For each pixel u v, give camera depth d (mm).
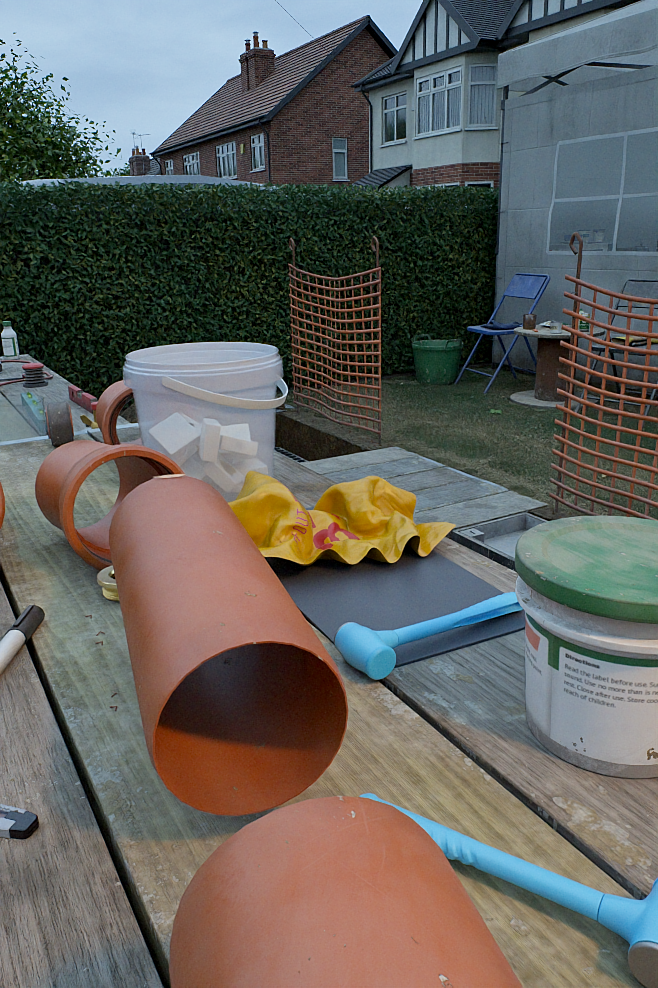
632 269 5076
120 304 4953
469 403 5160
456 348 5746
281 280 5523
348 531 829
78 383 4982
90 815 455
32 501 1011
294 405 5288
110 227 4795
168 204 4951
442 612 684
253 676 533
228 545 509
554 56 5261
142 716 408
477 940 233
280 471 1114
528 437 4304
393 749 507
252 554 514
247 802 424
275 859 251
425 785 473
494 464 3798
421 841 272
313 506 967
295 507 796
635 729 458
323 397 5461
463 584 737
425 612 684
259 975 218
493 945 240
